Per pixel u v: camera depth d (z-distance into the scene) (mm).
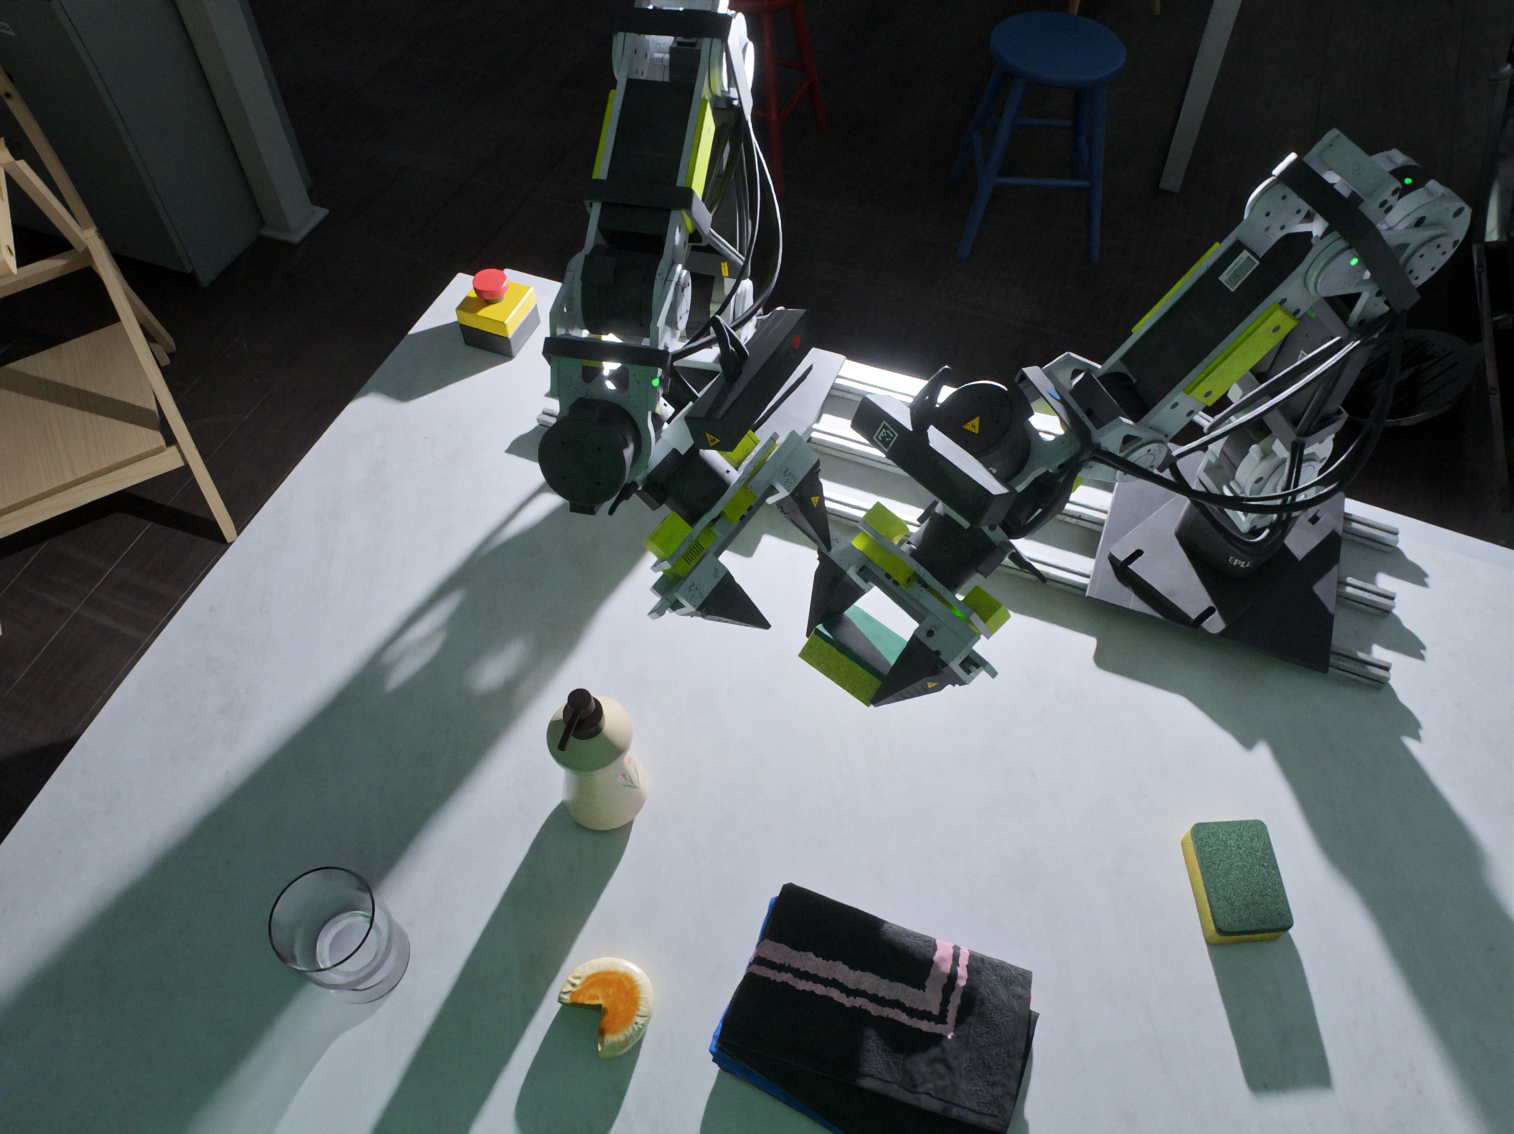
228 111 2311
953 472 675
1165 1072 783
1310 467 876
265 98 2329
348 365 2316
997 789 916
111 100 2062
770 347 687
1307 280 677
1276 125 2797
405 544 1080
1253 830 856
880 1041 759
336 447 1158
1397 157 688
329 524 1097
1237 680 972
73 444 1934
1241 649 991
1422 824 887
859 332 2344
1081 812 903
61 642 1921
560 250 2524
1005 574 1045
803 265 2476
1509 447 1826
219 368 2322
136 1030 811
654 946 846
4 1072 792
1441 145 2749
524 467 1136
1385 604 992
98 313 2447
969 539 786
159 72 2142
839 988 780
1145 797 909
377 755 946
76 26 1943
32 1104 779
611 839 897
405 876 883
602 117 2841
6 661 1899
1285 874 867
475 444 1156
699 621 1020
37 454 1923
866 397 716
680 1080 789
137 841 902
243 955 846
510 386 1206
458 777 933
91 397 2003
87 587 1991
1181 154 2519
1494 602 1014
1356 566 1042
